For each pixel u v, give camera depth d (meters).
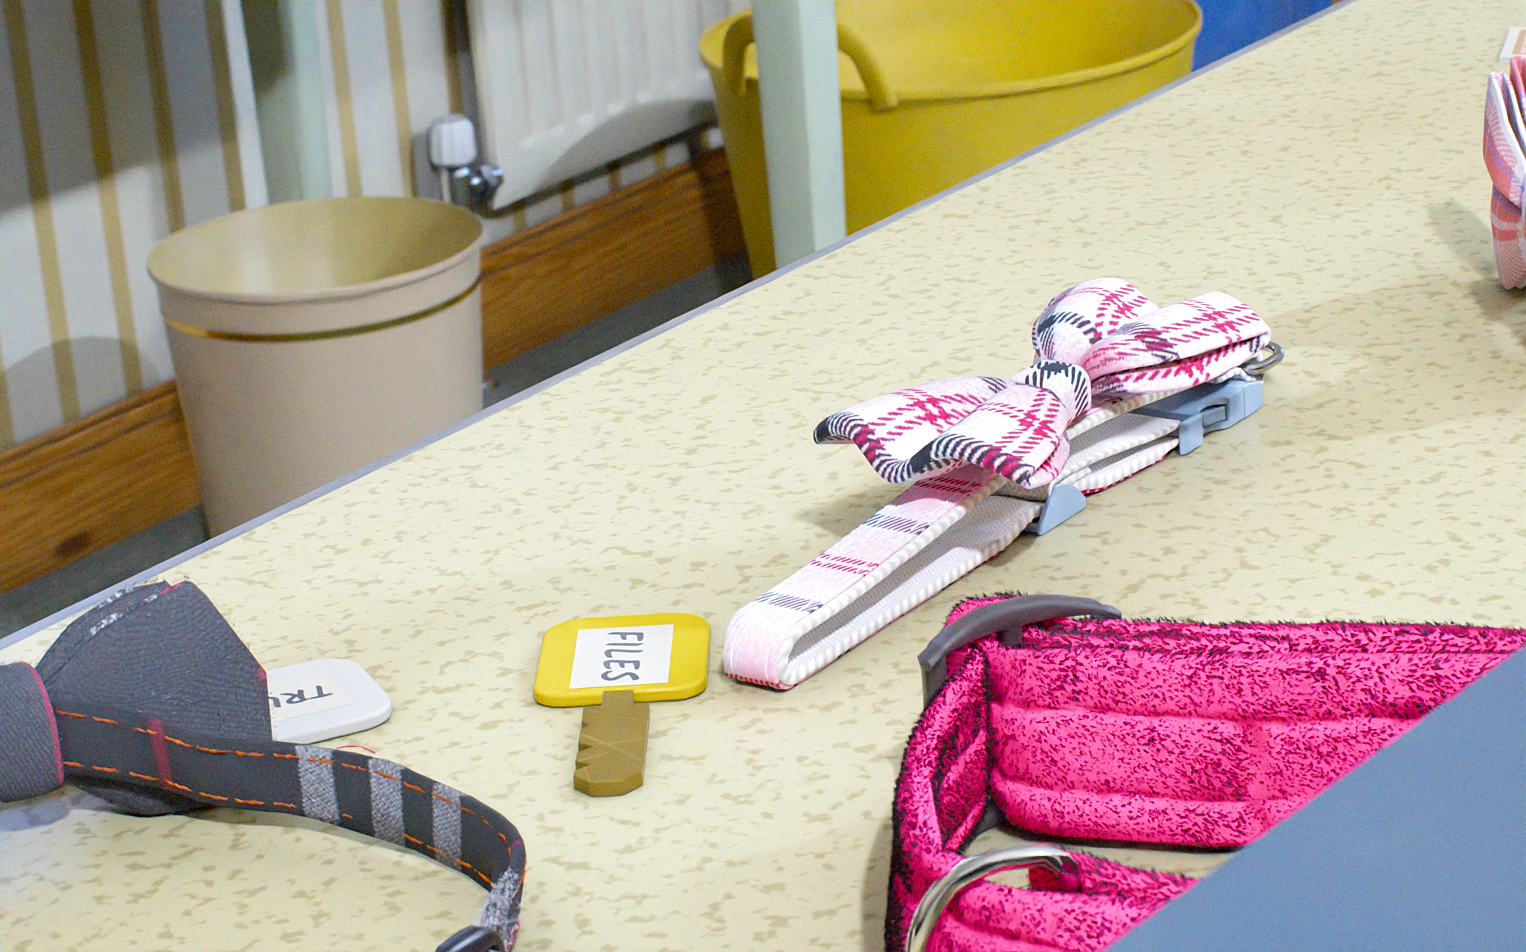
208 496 2.509
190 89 2.743
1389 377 0.580
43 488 2.658
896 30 3.059
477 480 0.566
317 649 0.506
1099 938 0.357
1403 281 0.626
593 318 3.154
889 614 0.497
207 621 0.454
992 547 0.517
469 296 2.478
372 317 2.411
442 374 2.462
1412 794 0.235
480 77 2.959
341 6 2.864
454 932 0.422
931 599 0.506
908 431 0.504
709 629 0.498
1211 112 0.740
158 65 2.712
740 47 2.741
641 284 3.203
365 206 2.602
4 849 0.452
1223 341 0.532
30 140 2.620
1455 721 0.245
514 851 0.417
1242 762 0.419
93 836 0.454
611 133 3.096
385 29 2.909
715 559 0.527
